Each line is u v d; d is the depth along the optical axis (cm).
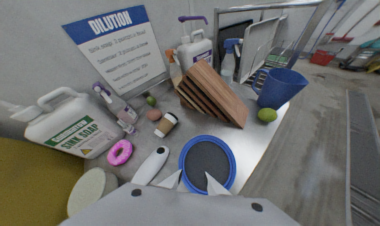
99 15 26.7
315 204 64.2
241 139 32.6
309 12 181.2
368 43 138.3
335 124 101.9
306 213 62.2
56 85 27.8
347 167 74.0
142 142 38.3
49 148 31.5
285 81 34.8
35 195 21.9
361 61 147.3
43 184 24.3
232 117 33.5
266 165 91.1
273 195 74.5
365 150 80.2
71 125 25.4
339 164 76.8
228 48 42.1
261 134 32.5
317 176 75.3
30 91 24.1
